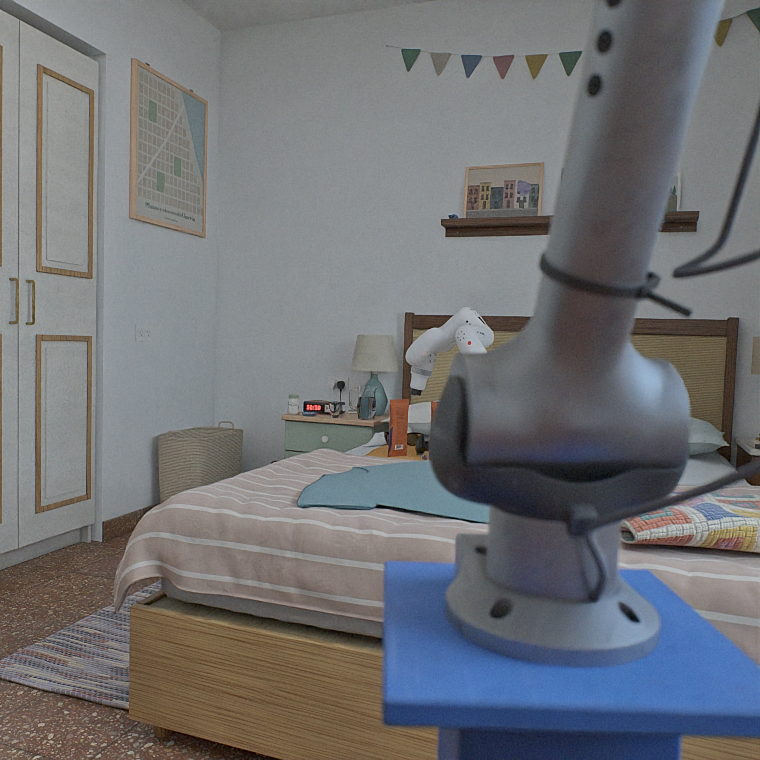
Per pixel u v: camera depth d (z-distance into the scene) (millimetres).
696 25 238
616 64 249
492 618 317
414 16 3269
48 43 2597
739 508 1342
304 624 1458
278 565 1365
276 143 3546
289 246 3546
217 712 1435
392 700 267
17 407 2546
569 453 314
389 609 356
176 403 3426
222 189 3667
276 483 1716
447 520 1423
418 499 1569
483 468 310
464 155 3216
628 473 317
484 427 308
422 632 329
